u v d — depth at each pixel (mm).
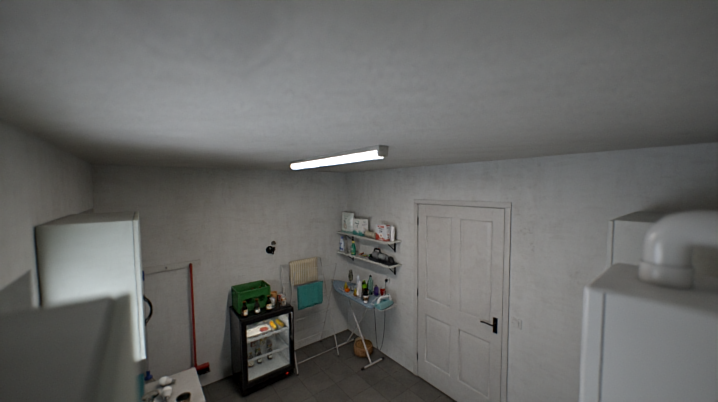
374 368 3564
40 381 219
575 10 382
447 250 3006
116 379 224
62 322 316
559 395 2234
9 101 753
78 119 951
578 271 2099
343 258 4450
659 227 809
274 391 3174
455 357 2982
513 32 435
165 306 3007
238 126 1078
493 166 2568
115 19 394
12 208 975
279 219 3761
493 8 376
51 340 279
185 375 2096
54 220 1378
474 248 2758
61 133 1184
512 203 2451
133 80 614
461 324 2907
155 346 2967
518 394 2484
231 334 3360
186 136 1274
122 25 408
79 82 623
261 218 3610
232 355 3368
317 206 4116
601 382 791
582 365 827
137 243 1364
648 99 779
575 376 2144
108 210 2690
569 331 2161
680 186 1684
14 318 327
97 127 1076
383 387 3224
